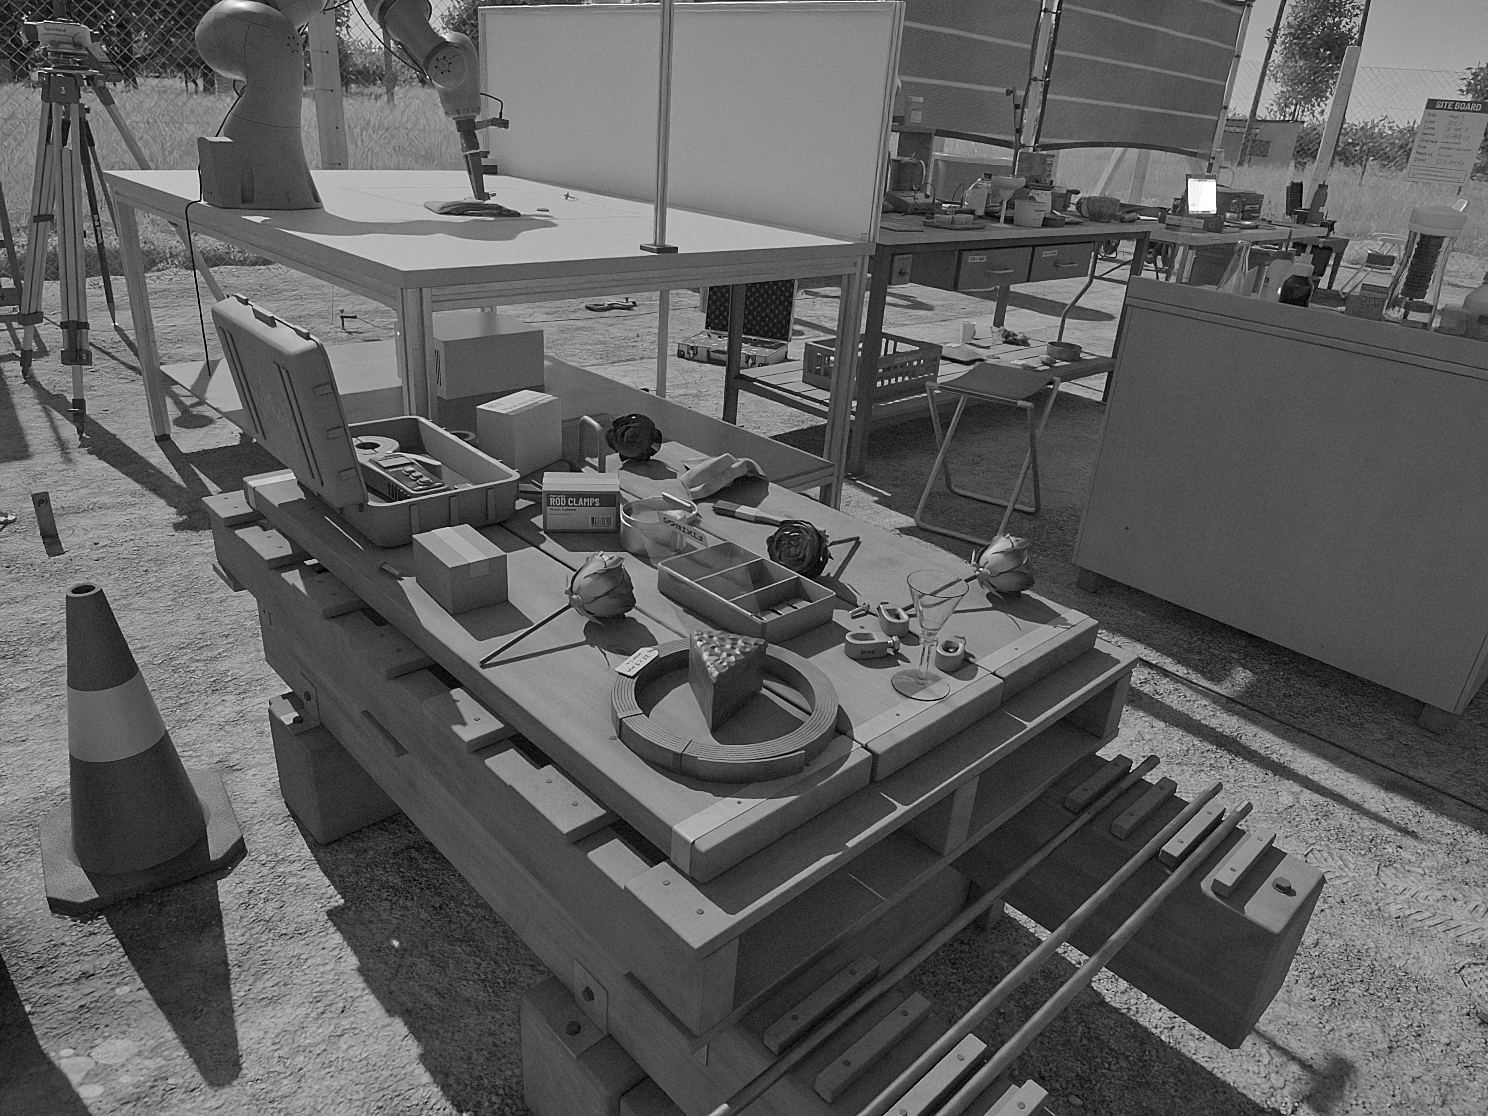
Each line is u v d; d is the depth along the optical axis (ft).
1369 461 6.903
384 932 4.753
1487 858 5.832
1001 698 3.865
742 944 3.160
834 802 3.226
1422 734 7.053
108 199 15.004
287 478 5.116
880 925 4.478
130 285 9.900
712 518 5.043
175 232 22.233
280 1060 4.086
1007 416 13.894
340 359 11.200
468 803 3.604
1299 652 7.570
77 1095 3.864
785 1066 2.785
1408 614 6.955
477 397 10.225
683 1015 2.846
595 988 3.557
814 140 8.641
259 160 7.539
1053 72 15.508
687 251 7.109
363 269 5.988
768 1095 2.913
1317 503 7.218
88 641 4.571
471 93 8.408
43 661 6.625
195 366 10.550
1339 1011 4.715
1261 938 3.503
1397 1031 4.625
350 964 4.564
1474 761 6.778
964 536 9.663
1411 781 6.510
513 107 11.643
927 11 13.009
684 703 3.493
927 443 12.478
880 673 3.776
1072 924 3.360
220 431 11.017
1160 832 3.838
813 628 4.049
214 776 5.585
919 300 22.022
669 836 2.924
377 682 3.978
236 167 7.523
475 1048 4.215
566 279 6.455
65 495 9.135
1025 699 3.930
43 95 10.570
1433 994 4.846
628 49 10.017
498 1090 4.045
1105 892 3.512
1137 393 8.003
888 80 7.890
